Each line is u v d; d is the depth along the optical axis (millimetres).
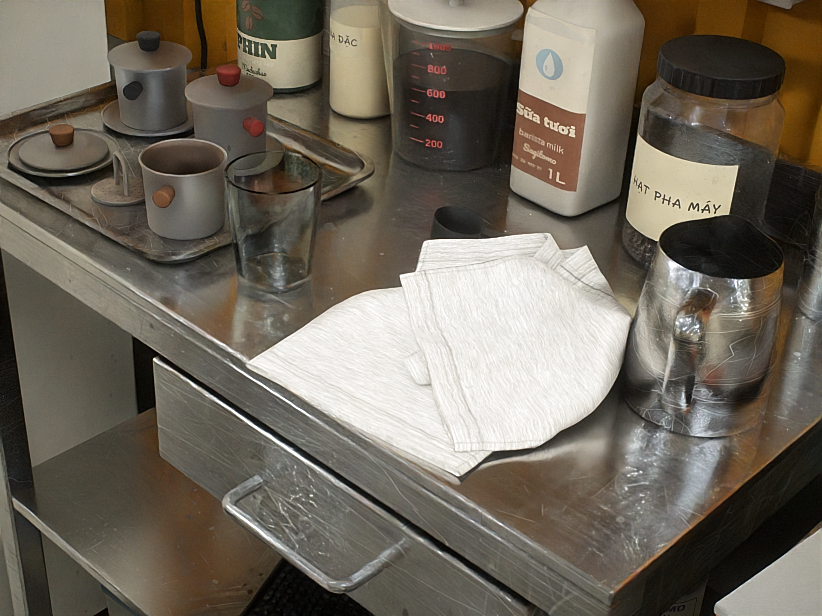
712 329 798
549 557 737
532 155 1084
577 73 1018
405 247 1032
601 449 820
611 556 736
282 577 1236
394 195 1109
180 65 1159
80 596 1686
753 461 817
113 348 1554
